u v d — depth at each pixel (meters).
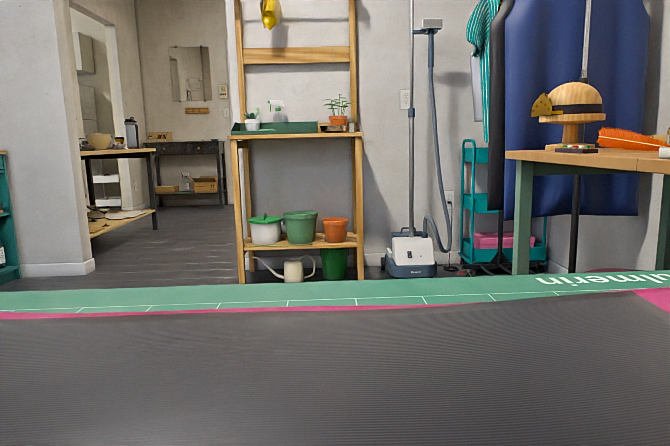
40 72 2.890
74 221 3.049
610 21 1.835
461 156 3.058
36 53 2.871
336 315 0.163
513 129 1.871
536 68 1.843
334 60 2.881
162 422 0.103
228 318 0.163
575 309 0.163
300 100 2.967
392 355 0.132
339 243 2.725
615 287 0.189
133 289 0.202
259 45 2.904
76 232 3.061
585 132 1.892
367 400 0.110
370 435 0.097
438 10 2.903
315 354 0.134
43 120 2.938
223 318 0.163
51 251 3.077
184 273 3.087
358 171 2.622
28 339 0.149
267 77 2.937
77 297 0.193
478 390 0.113
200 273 3.078
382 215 3.107
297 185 3.056
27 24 2.841
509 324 0.152
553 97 1.569
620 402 0.106
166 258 3.505
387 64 2.947
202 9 6.081
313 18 2.888
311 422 0.102
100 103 6.236
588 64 1.850
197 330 0.153
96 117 6.212
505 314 0.160
